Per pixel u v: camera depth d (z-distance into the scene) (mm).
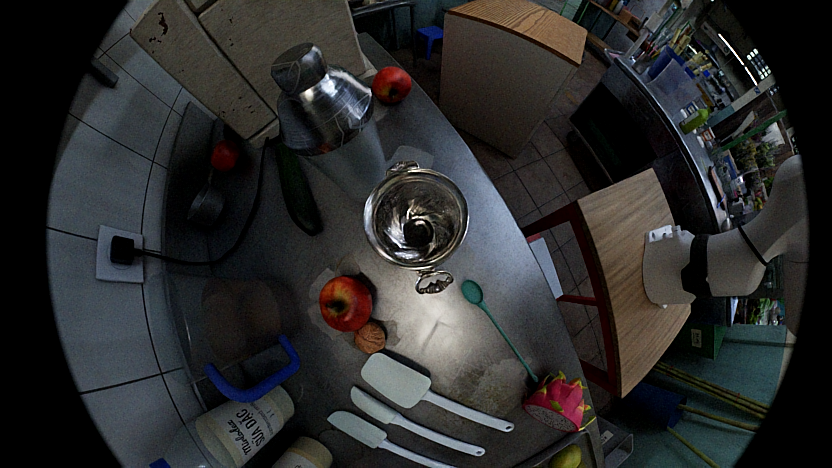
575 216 297
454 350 239
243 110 194
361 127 135
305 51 77
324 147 127
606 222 275
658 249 231
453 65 806
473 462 198
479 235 267
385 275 257
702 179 378
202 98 127
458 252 263
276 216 272
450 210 230
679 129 425
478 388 228
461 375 232
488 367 234
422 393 211
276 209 274
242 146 303
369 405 209
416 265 165
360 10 762
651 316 240
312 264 259
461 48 687
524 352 237
